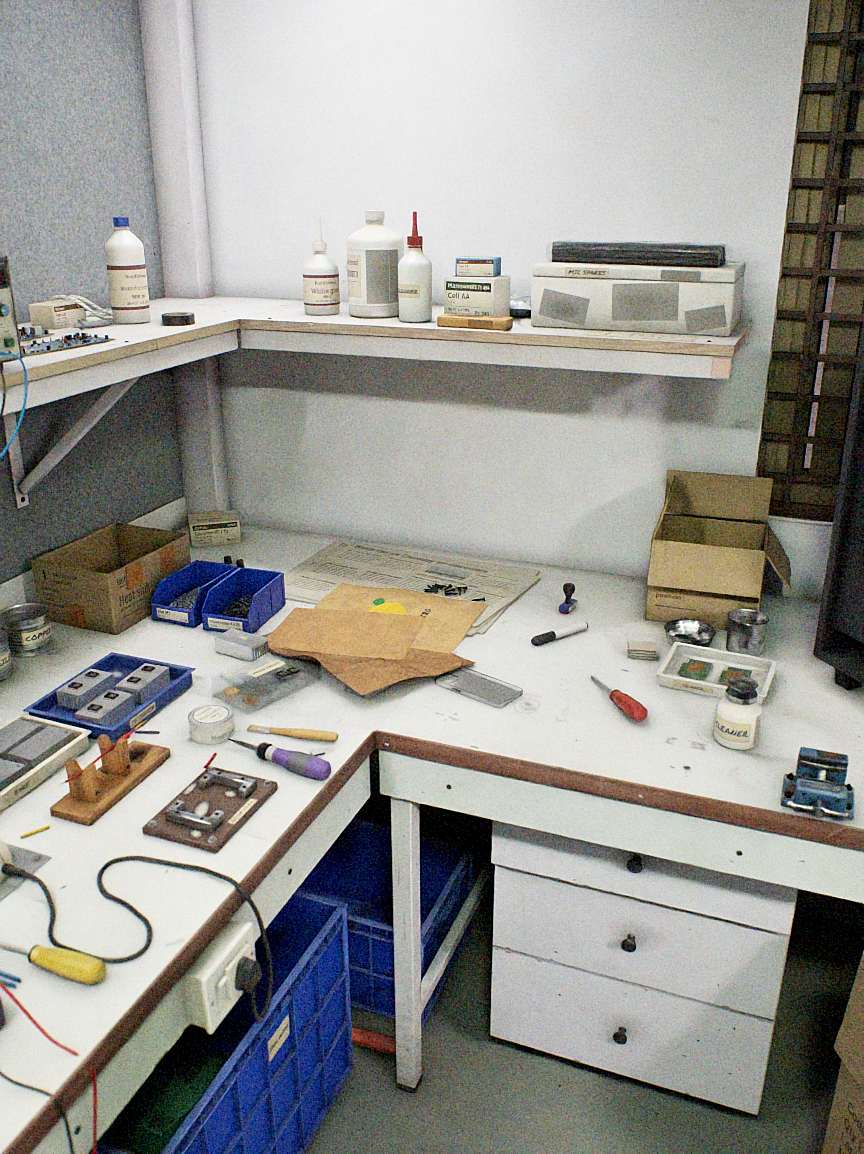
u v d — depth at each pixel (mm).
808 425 2083
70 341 1750
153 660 1827
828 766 1433
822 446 2107
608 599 2159
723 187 1936
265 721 1681
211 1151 1518
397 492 2437
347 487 2484
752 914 1643
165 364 1851
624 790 1514
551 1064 2032
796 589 2156
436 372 2292
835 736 1627
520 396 2237
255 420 2516
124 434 2348
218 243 2384
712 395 2081
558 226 2078
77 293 2137
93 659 1899
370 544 2487
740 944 1698
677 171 1957
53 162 2020
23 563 2098
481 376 2255
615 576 2283
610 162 1997
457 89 2057
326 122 2184
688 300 1793
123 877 1306
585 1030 1892
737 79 1863
